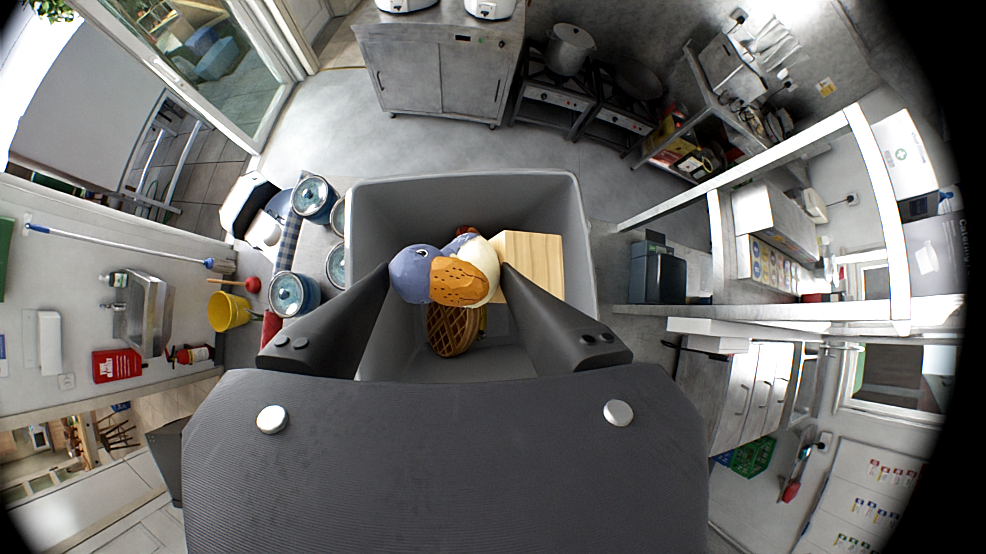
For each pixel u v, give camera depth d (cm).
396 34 93.3
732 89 70.8
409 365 46.6
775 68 58.3
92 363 40.8
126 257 64.4
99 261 48.5
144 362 74.2
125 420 121.9
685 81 113.6
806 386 66.7
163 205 134.5
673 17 74.8
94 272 45.9
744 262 28.1
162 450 56.8
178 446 58.4
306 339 5.6
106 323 52.2
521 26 86.2
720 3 49.6
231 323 126.3
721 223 30.7
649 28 89.9
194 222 156.5
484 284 10.9
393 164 164.7
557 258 14.4
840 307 8.8
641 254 61.0
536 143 169.5
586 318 7.0
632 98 130.1
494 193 34.5
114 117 63.9
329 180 67.4
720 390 42.1
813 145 11.6
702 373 50.2
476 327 47.7
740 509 77.1
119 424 108.1
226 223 126.6
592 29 107.6
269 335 61.5
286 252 65.9
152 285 66.3
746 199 27.6
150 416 128.1
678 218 166.1
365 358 28.2
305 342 5.5
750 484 81.7
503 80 120.2
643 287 58.3
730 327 30.8
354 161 164.7
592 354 5.4
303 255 64.4
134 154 92.5
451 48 102.7
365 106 171.4
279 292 50.6
